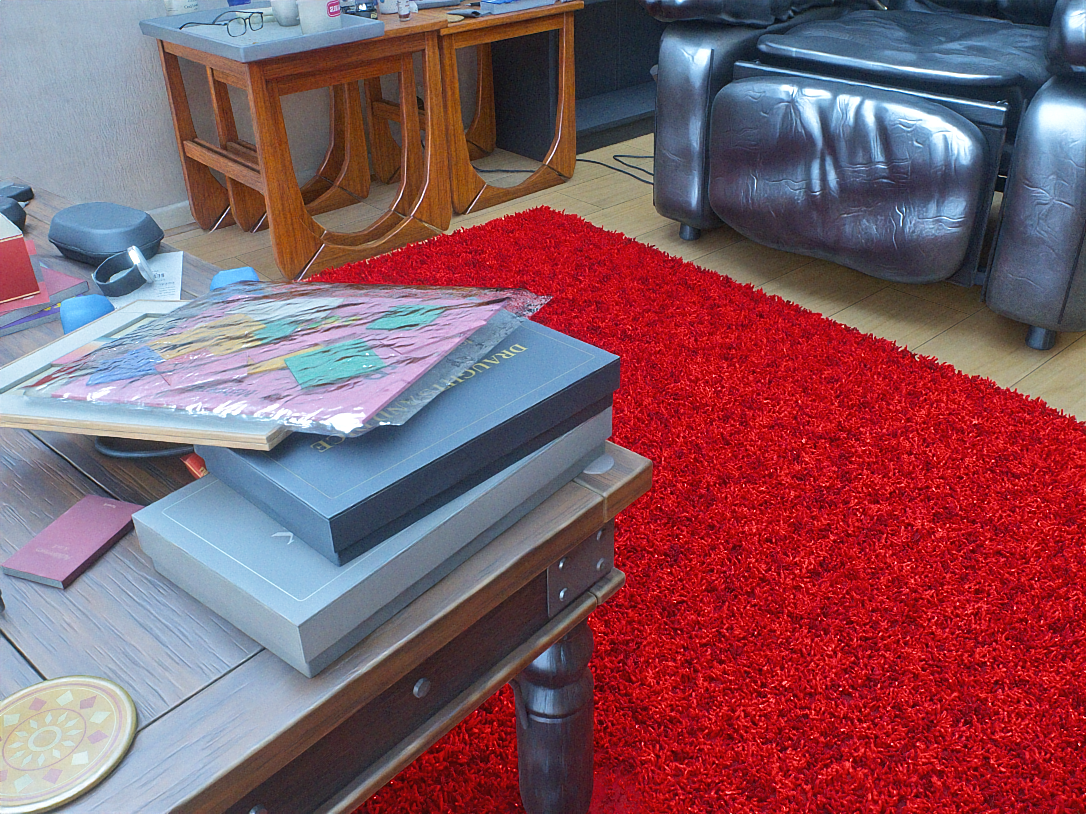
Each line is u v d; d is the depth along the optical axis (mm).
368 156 2785
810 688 1136
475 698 756
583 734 937
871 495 1433
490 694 769
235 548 648
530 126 2899
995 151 1748
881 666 1159
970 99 1752
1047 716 1087
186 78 2380
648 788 1037
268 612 604
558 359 768
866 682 1136
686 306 2000
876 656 1168
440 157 2345
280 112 2129
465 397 721
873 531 1369
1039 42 1976
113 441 856
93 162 2311
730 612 1248
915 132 1752
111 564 715
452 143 2439
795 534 1376
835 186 1897
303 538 649
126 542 737
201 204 2450
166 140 2404
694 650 1193
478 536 712
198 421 675
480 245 2293
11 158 2192
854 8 2419
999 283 1790
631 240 2300
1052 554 1315
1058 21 1567
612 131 3031
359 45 2099
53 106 2209
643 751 1066
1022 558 1330
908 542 1343
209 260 2334
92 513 754
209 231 2497
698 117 2129
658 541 1366
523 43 2793
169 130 2399
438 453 659
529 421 714
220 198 2477
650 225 2463
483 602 695
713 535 1370
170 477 808
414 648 653
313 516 616
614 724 1097
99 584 697
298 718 590
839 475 1481
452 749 1064
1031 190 1680
